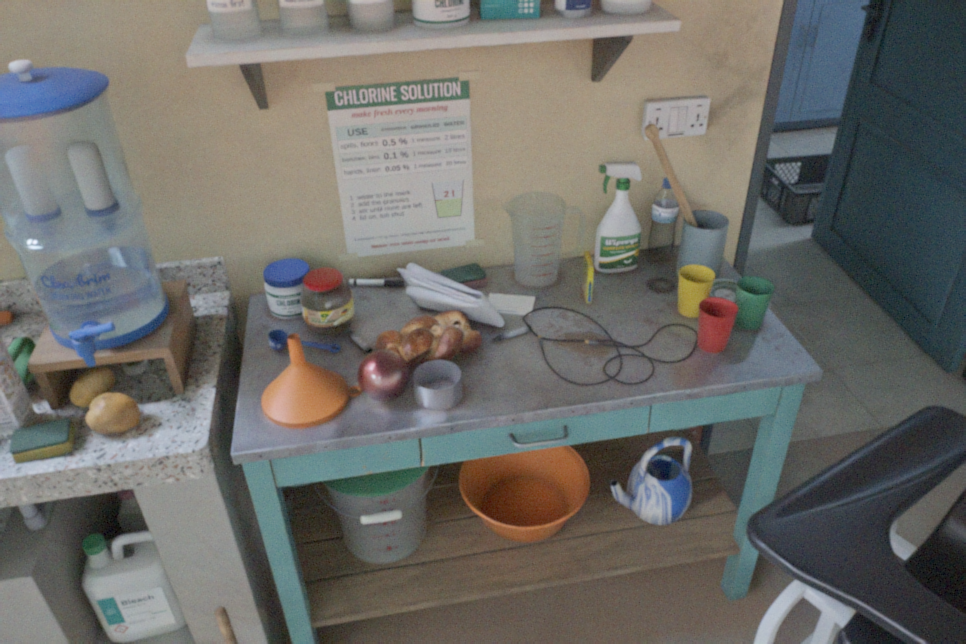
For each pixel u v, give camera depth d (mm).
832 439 2477
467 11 1419
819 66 4368
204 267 1736
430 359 1544
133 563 1687
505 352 1604
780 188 3711
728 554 1895
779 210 3737
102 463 1337
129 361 1447
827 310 3070
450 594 1803
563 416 1473
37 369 1420
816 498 1317
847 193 3227
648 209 1888
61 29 1436
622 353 1592
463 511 2007
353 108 1614
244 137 1611
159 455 1350
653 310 1718
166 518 1488
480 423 1444
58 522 1658
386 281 1812
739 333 1640
